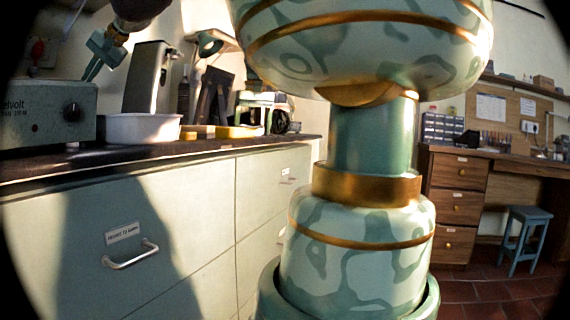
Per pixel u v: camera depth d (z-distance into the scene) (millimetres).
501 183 1731
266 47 215
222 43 906
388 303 231
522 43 1511
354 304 232
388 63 184
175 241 464
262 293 287
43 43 368
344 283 235
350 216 236
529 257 1200
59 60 459
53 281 206
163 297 424
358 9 157
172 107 961
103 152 295
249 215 756
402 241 229
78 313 235
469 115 1796
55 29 410
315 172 293
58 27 418
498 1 1508
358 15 159
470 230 1397
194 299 518
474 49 173
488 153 1292
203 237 552
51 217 218
